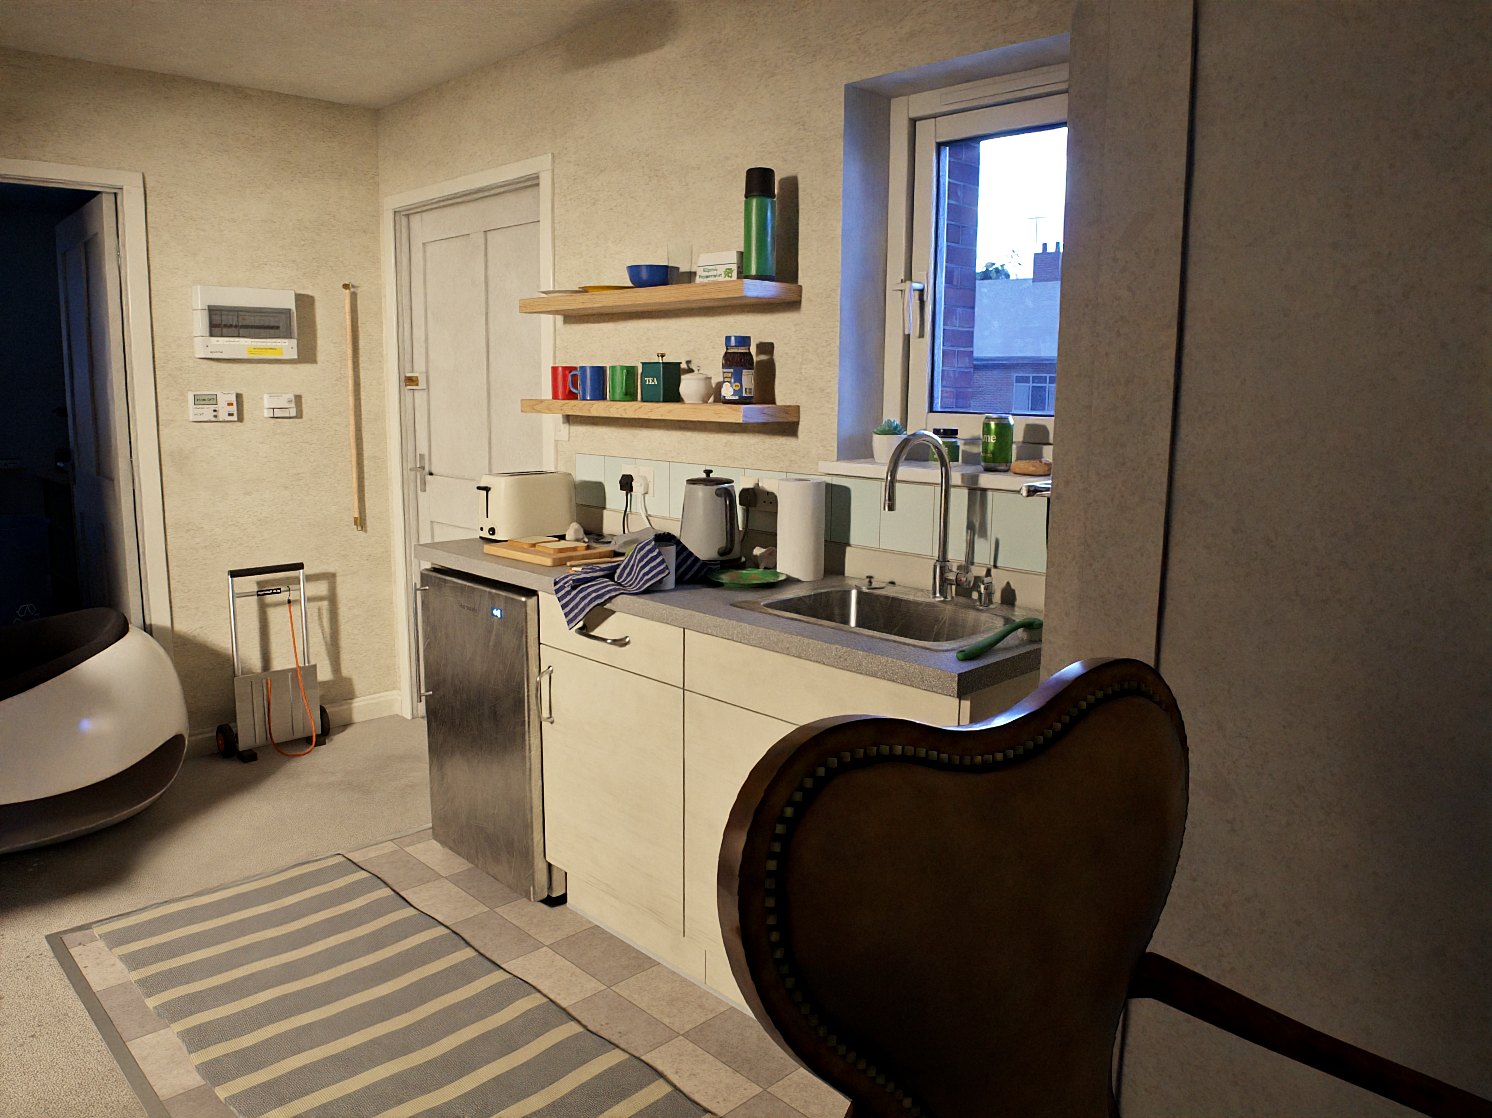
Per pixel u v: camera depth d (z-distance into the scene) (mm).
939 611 2215
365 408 4137
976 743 888
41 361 6406
